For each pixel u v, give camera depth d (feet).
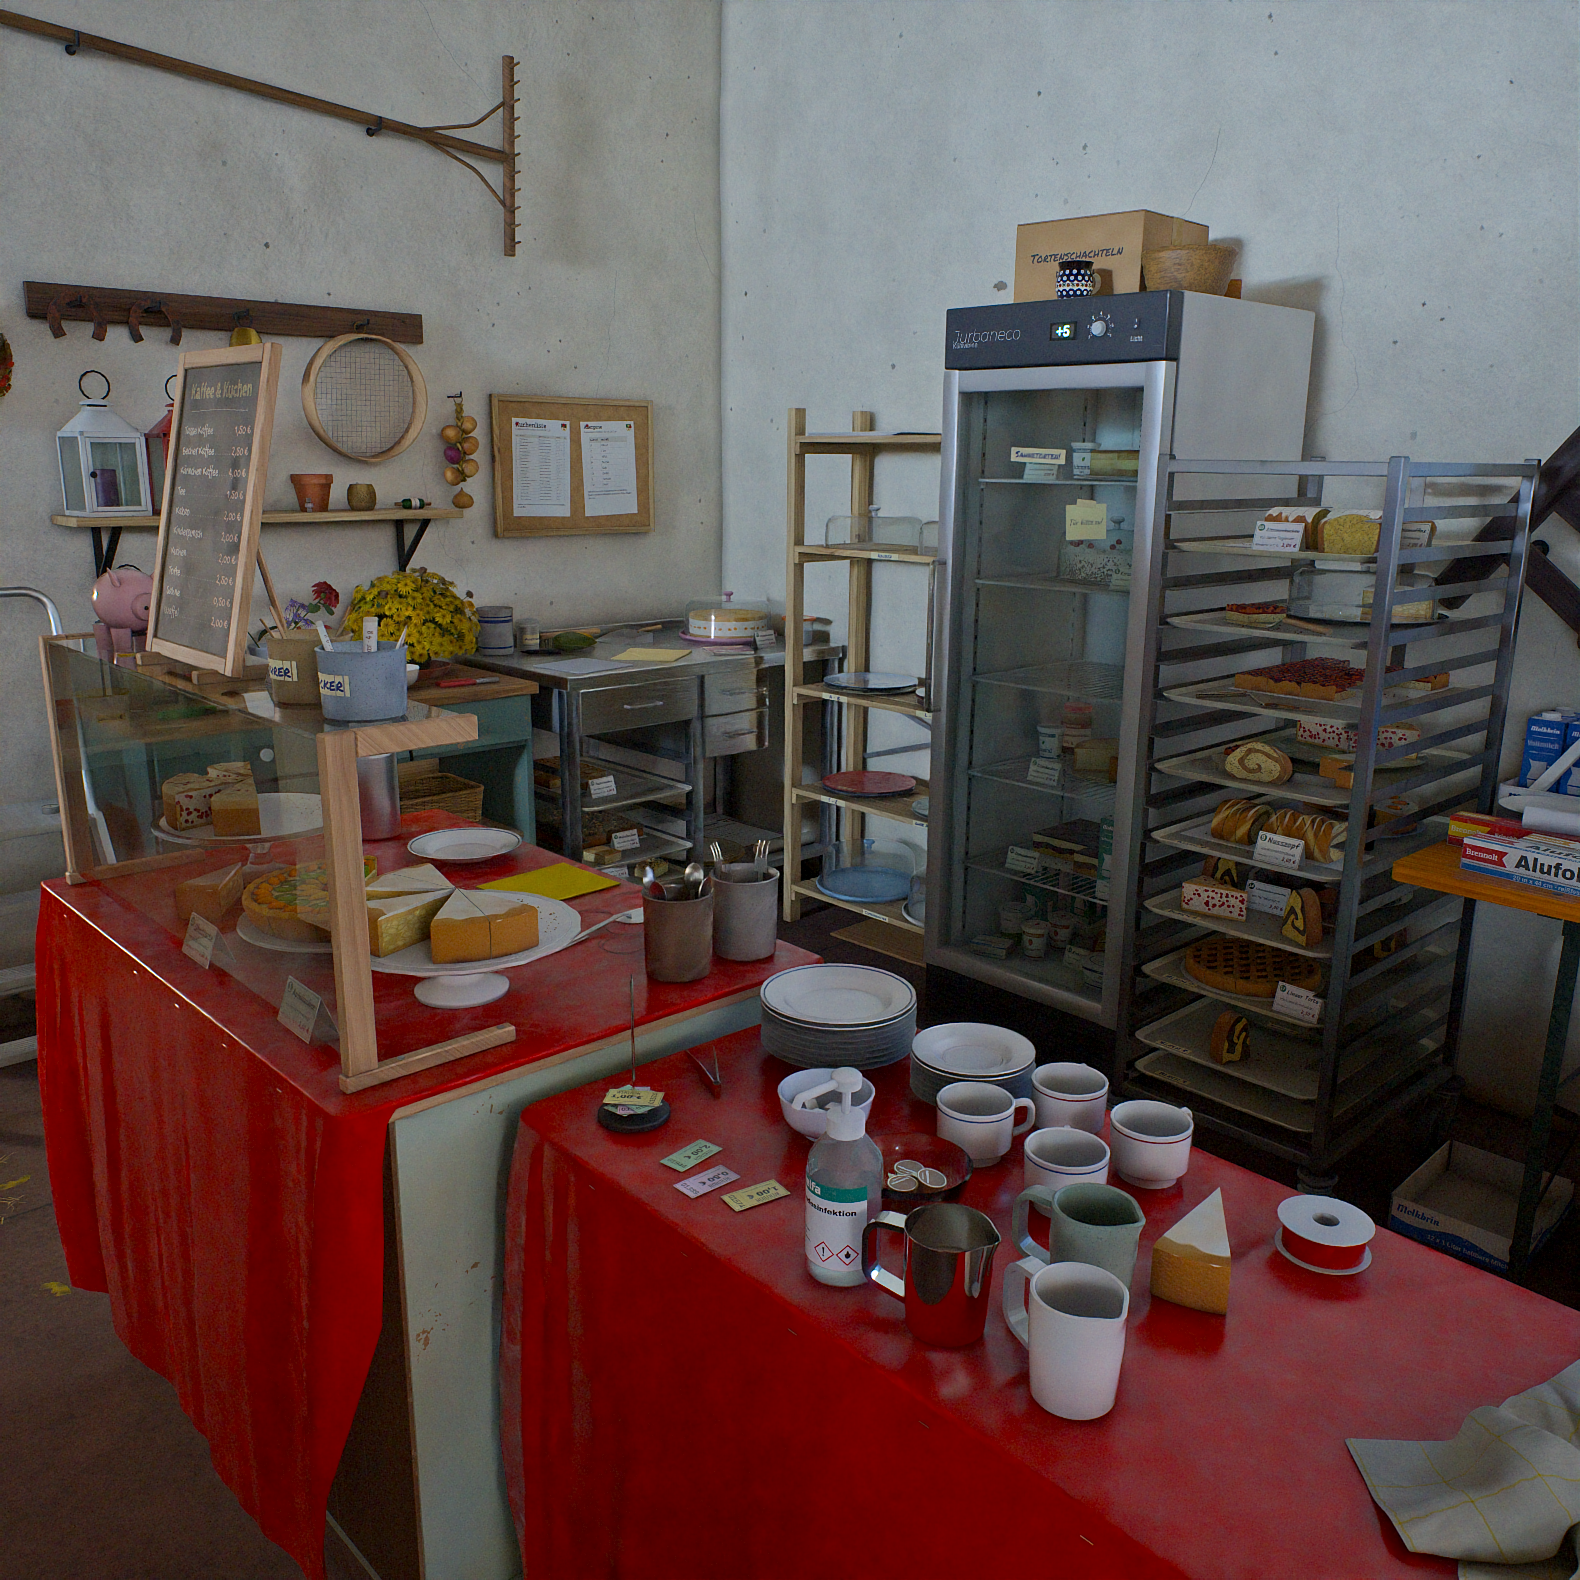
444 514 12.676
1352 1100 8.796
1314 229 10.301
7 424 10.707
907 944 13.656
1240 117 10.600
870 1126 4.860
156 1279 6.375
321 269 12.157
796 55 13.888
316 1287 4.695
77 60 10.588
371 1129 4.637
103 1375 7.227
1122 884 9.960
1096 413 11.608
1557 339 9.237
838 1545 3.833
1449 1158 9.644
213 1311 5.624
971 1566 3.420
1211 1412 3.422
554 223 13.671
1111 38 11.289
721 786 16.303
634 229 14.313
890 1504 3.627
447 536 13.494
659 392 14.913
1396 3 9.652
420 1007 5.481
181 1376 6.240
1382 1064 8.827
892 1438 3.577
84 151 10.732
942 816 11.163
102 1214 6.687
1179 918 8.688
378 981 5.744
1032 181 12.059
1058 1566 3.186
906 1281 3.679
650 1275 4.373
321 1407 4.766
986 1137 4.517
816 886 14.173
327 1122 4.623
